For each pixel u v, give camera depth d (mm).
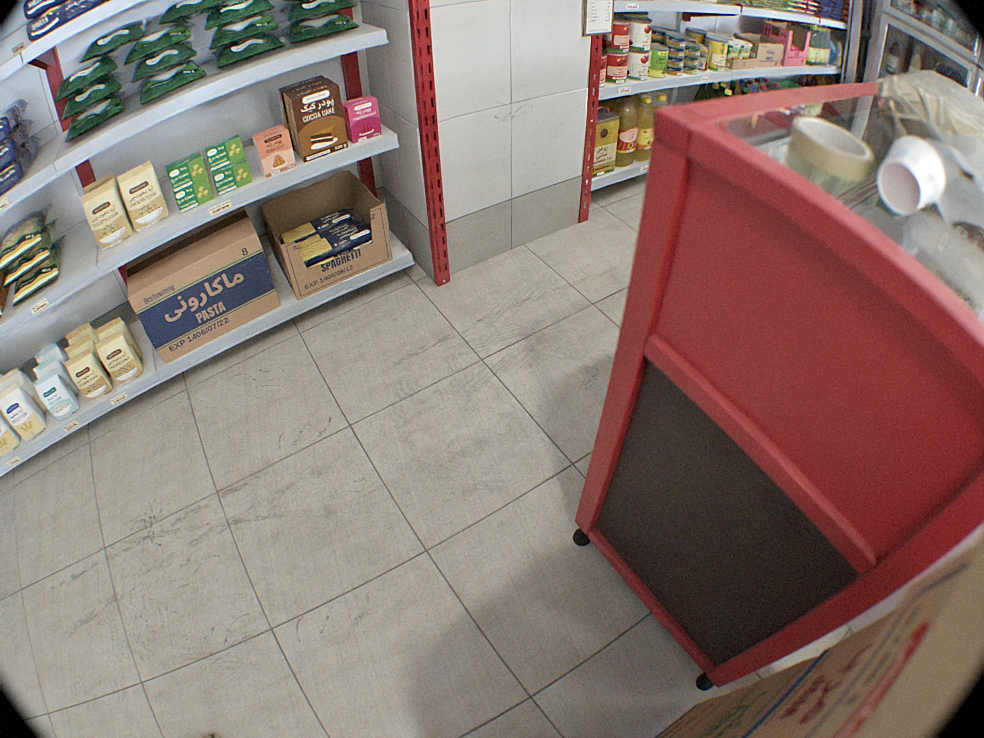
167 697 854
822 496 484
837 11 1999
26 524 1103
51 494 1187
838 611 487
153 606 1008
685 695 889
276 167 1214
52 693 771
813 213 369
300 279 1463
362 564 1124
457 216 1624
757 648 668
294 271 1434
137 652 917
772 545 594
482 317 1633
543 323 1610
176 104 936
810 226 377
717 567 726
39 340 1283
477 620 1038
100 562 1066
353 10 1296
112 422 1379
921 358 328
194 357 1386
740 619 715
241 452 1321
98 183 1020
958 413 303
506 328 1600
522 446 1329
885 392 374
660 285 591
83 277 1026
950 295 290
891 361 359
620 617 1027
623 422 783
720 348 556
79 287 1026
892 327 347
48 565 1029
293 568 1111
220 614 1018
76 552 1073
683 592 847
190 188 1115
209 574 1084
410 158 1475
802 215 380
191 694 872
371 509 1218
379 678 946
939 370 313
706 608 797
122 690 839
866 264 340
